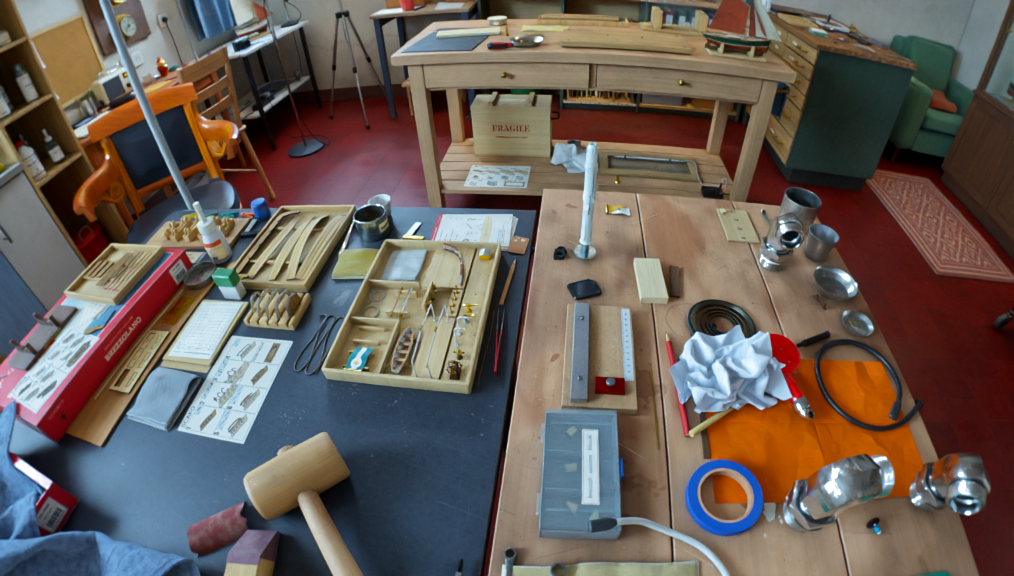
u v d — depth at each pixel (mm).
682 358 594
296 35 3190
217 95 2406
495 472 519
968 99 2340
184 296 747
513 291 732
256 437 550
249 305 730
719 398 506
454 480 512
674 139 2810
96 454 517
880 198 2323
